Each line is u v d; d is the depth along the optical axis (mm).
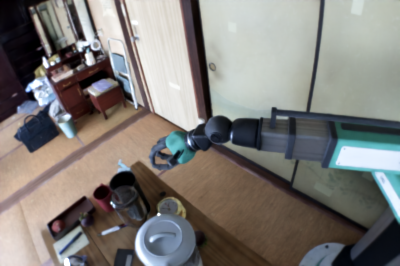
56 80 2424
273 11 1087
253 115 1624
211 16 1396
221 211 1640
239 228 1516
